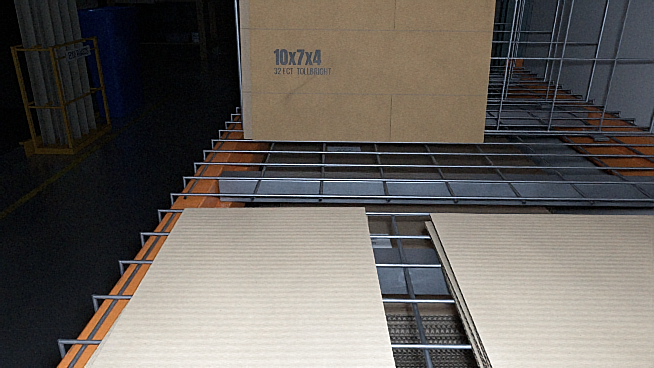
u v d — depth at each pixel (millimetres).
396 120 927
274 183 787
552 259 511
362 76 908
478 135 933
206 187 754
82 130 3162
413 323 761
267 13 882
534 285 467
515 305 438
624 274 486
